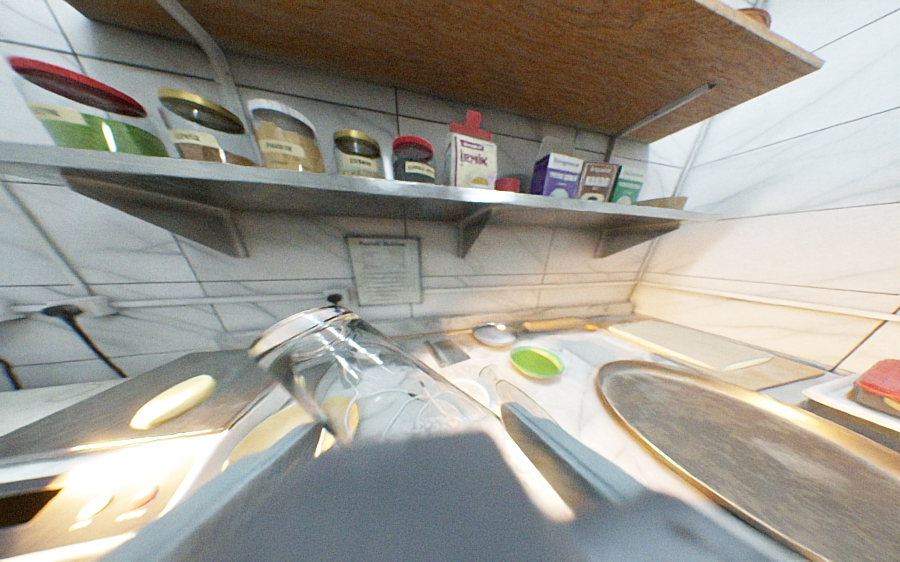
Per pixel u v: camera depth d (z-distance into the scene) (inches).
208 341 22.06
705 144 27.52
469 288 27.55
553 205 15.31
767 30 13.02
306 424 3.43
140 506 7.96
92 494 8.11
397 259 22.94
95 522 7.59
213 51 14.07
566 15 12.04
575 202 15.70
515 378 18.37
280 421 12.44
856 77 18.22
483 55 14.57
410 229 22.85
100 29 12.88
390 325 25.43
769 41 13.39
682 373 18.45
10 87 12.88
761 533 8.35
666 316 33.08
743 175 24.63
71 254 16.62
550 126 22.28
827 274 20.10
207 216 16.40
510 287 29.32
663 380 18.30
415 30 12.97
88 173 9.29
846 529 8.49
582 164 19.38
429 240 23.92
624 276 35.53
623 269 34.72
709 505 9.26
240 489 2.03
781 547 7.96
